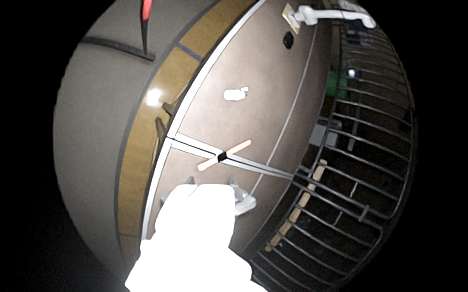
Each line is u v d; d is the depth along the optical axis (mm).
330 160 7956
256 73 436
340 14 220
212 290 50
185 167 379
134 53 594
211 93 361
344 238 6100
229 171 499
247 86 430
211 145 415
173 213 118
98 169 657
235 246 817
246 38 361
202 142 394
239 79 402
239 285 113
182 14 706
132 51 574
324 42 796
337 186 8940
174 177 363
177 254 66
